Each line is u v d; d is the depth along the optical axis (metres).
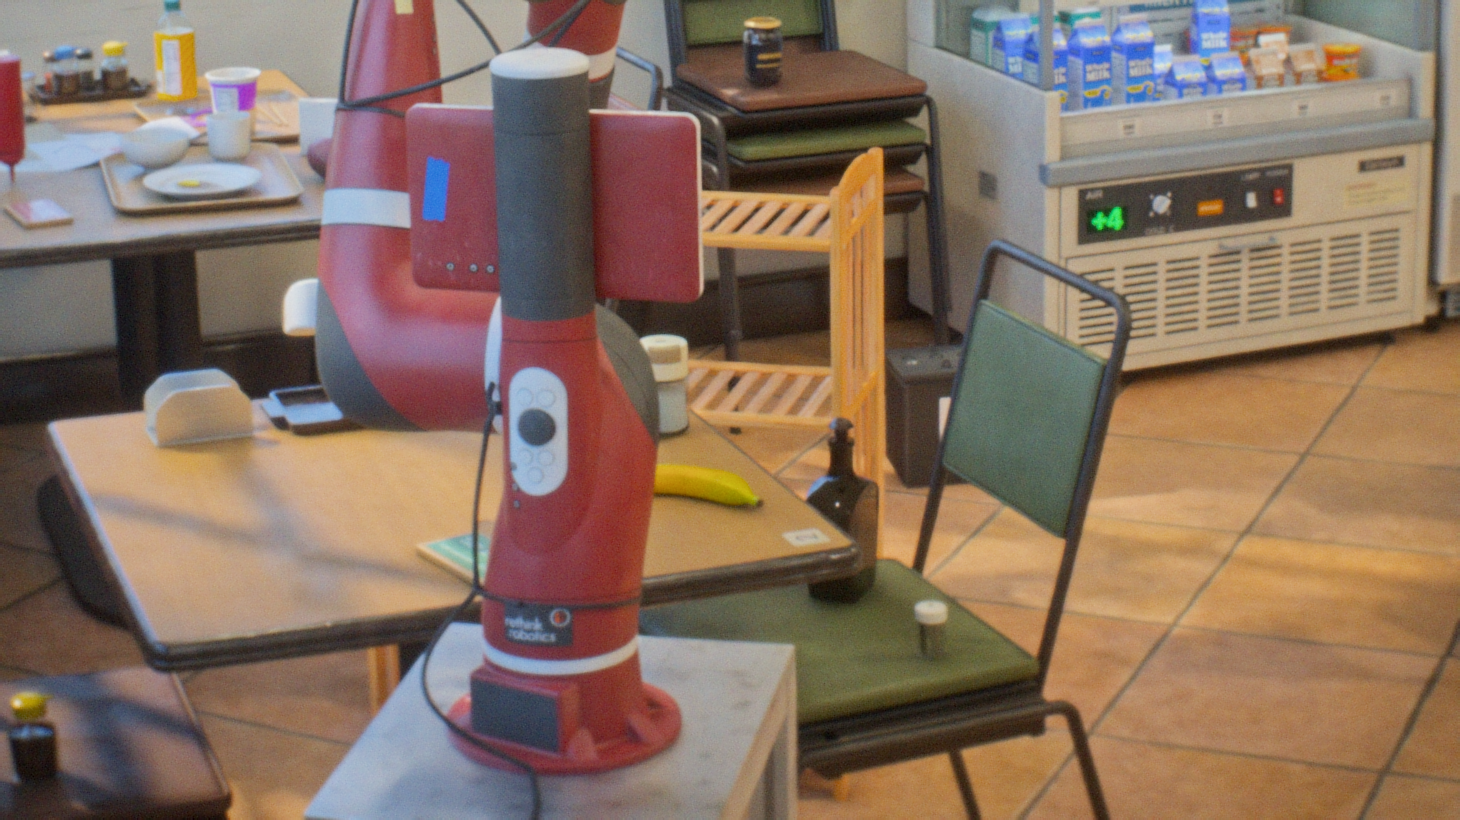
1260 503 5.039
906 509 5.075
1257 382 5.745
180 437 3.268
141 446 3.261
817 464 5.330
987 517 5.026
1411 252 5.904
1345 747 3.995
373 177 2.527
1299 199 5.774
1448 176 5.898
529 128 2.346
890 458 5.294
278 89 5.219
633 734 2.430
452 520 3.016
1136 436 5.442
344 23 5.740
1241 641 4.412
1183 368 5.859
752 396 5.753
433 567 2.878
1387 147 5.834
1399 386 5.679
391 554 2.915
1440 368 5.786
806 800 3.899
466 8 2.546
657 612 3.402
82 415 5.649
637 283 2.407
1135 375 5.828
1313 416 5.514
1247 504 5.037
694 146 2.378
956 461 3.514
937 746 3.180
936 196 5.617
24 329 5.600
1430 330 6.037
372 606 2.772
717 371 4.078
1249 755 3.992
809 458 5.365
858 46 6.150
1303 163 5.764
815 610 3.396
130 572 2.859
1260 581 4.664
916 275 6.171
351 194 2.529
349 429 3.318
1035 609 4.588
